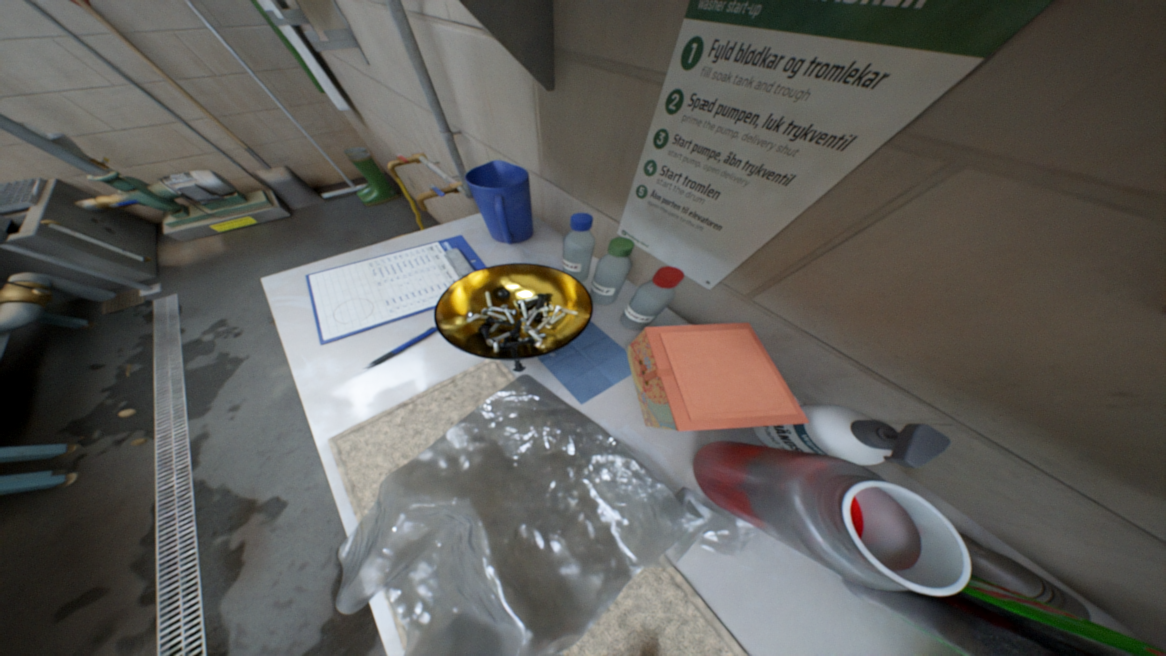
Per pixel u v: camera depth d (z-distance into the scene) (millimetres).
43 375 1230
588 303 348
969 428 238
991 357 197
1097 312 151
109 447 1056
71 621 783
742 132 218
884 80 152
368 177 1898
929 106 148
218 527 914
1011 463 232
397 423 324
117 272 1488
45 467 1014
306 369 368
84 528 909
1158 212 122
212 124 1667
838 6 147
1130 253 133
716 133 232
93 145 1514
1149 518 190
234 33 1444
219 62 1495
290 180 1911
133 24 1288
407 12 474
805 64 170
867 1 140
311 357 379
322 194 2062
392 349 388
